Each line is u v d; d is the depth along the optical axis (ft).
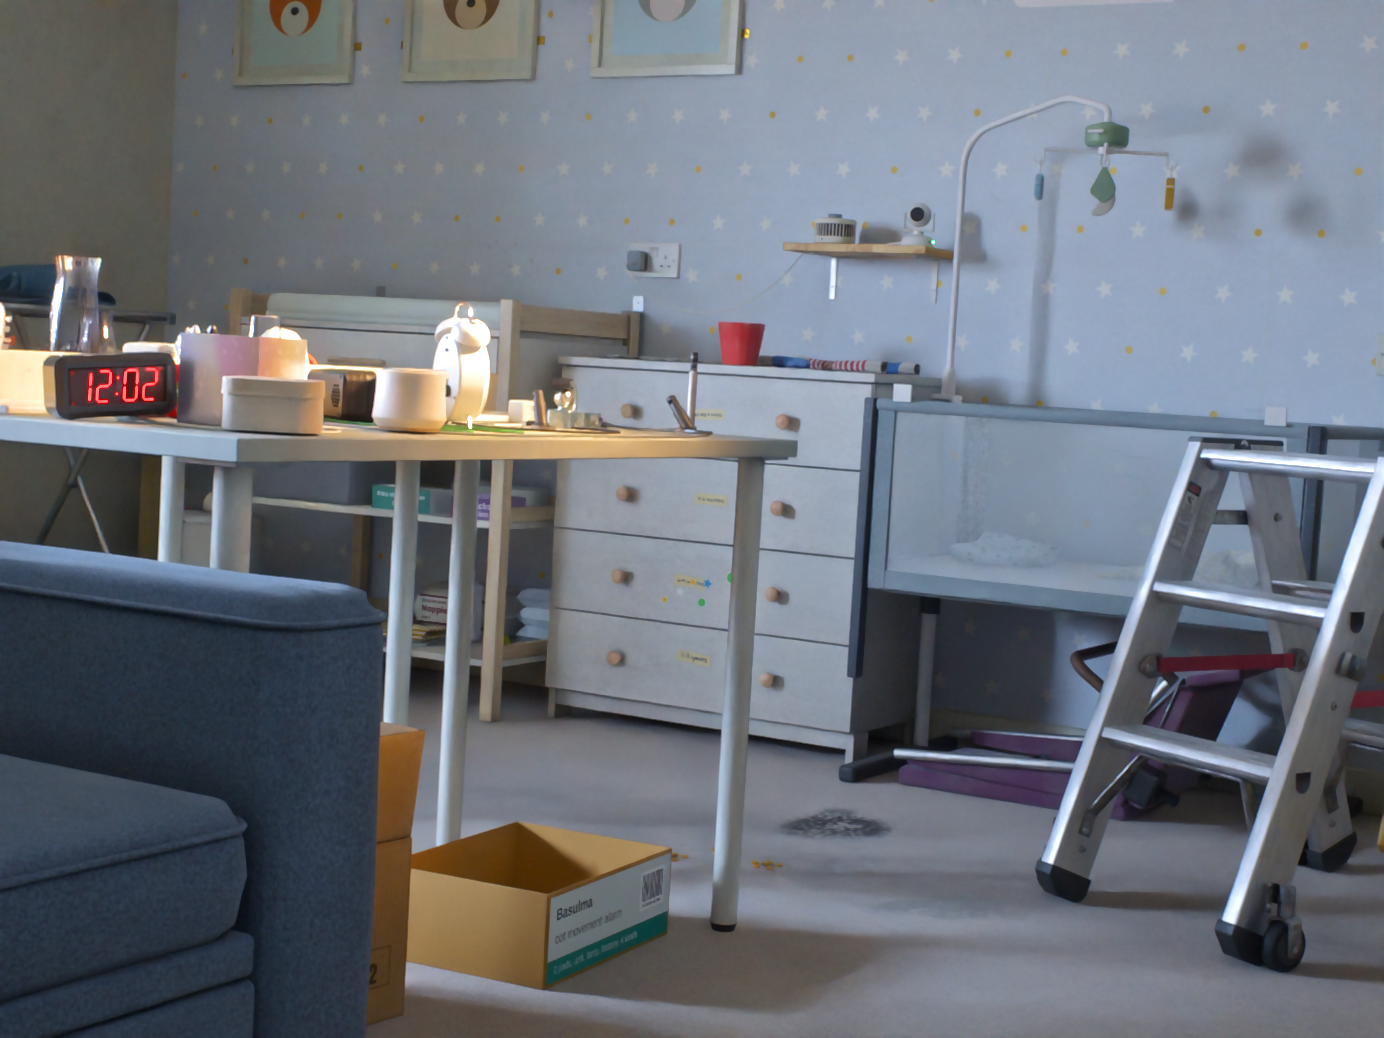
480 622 17.067
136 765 6.308
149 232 19.797
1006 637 15.808
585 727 16.043
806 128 16.527
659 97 17.199
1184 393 15.057
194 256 19.841
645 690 15.848
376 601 18.694
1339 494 14.429
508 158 17.980
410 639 11.425
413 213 18.512
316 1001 6.223
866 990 9.562
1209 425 13.091
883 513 14.271
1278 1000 9.792
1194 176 14.973
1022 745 15.210
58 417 7.781
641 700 15.870
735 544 10.297
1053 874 11.302
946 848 12.591
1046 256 15.554
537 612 17.031
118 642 6.336
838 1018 9.119
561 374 16.447
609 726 16.150
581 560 16.105
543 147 17.794
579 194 17.624
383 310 16.616
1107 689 11.478
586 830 12.503
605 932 9.734
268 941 6.102
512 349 15.807
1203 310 14.970
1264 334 14.756
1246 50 14.758
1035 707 15.708
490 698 15.981
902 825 13.171
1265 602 10.869
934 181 15.989
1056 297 15.524
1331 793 12.467
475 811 12.846
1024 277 15.646
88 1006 5.502
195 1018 5.853
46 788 5.804
